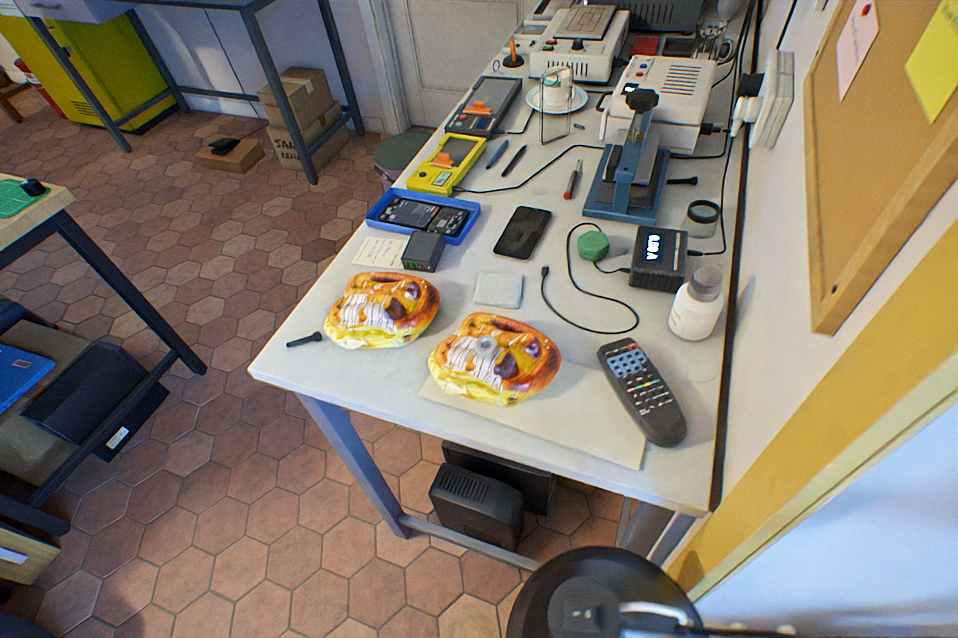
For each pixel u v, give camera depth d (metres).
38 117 3.427
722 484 0.593
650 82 1.006
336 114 2.735
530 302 0.788
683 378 0.676
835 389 0.316
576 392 0.670
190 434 1.709
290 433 1.680
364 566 1.389
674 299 0.768
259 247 2.339
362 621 1.301
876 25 0.420
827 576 0.447
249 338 1.973
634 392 0.635
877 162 0.347
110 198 2.714
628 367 0.661
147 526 1.511
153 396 1.759
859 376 0.289
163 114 3.259
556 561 0.529
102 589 1.406
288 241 2.350
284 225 2.433
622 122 1.001
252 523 1.491
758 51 1.294
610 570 0.471
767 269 0.627
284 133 2.564
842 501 0.350
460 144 1.071
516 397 0.652
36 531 1.532
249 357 1.910
